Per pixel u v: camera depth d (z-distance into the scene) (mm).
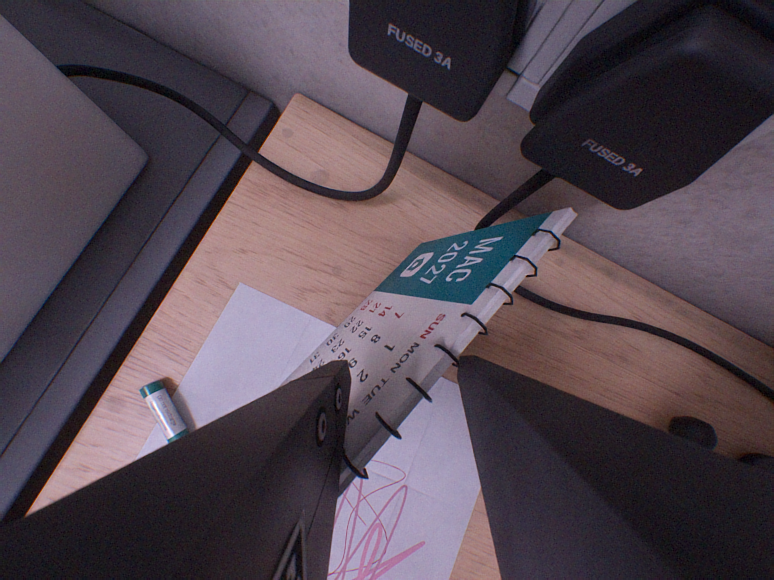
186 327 193
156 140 236
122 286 217
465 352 222
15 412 195
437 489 204
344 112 234
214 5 194
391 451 202
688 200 177
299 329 204
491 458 68
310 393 67
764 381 264
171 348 189
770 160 140
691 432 213
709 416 249
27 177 162
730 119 68
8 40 132
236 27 203
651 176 89
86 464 173
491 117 182
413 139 228
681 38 61
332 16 167
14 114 145
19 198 163
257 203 212
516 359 228
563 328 238
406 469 202
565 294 243
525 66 104
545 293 240
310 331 205
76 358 205
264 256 208
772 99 62
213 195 238
